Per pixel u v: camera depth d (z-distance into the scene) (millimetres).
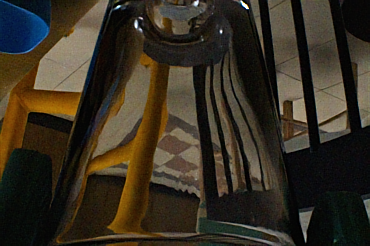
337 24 619
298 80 2299
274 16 1843
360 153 564
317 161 628
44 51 613
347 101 595
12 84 717
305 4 1750
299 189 641
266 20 742
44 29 486
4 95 758
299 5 687
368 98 2390
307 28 1891
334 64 2124
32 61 642
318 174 620
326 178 606
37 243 150
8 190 134
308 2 1736
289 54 2088
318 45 1995
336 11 623
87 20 1997
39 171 142
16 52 520
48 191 155
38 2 452
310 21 1845
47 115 3011
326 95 2410
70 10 523
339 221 143
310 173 633
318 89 2361
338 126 2756
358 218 143
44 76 2527
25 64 652
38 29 502
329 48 2007
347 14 1755
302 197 633
